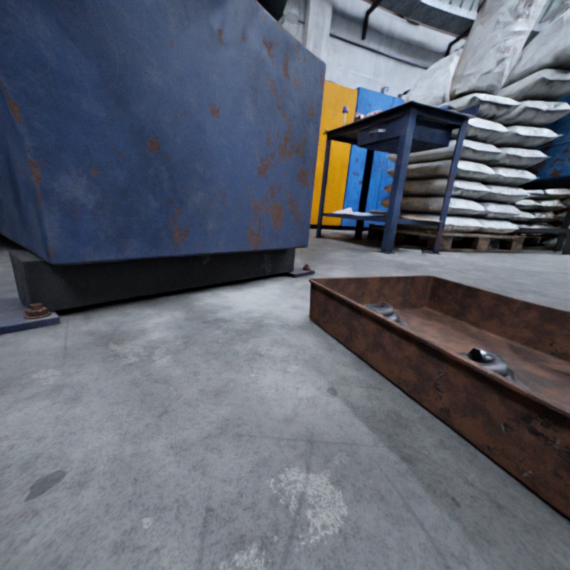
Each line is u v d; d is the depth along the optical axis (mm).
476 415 303
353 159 3776
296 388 386
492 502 259
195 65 552
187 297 713
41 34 419
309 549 207
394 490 254
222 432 302
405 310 737
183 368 411
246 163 692
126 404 332
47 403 327
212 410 333
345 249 1919
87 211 476
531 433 264
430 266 1485
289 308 691
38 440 282
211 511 225
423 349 358
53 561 206
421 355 361
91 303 576
